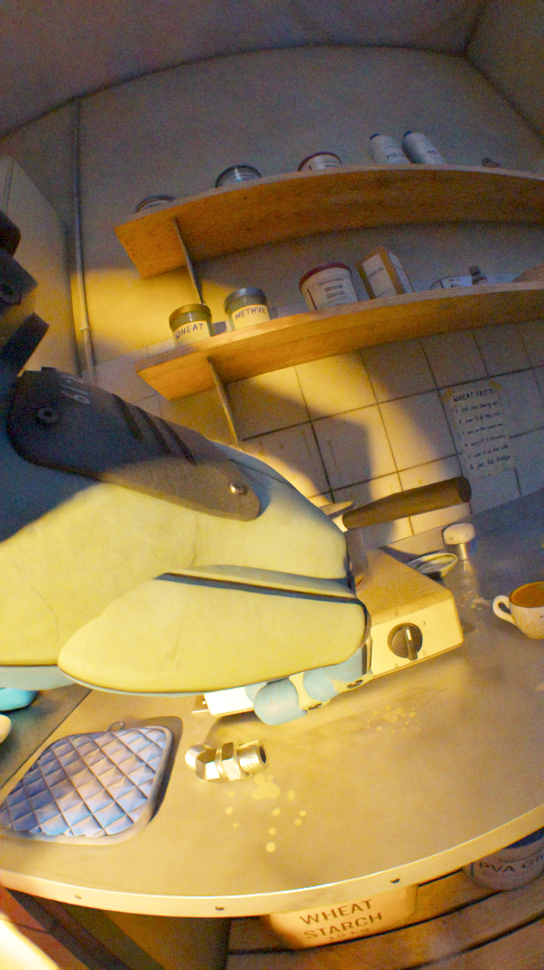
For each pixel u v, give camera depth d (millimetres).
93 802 201
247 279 727
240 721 319
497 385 715
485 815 131
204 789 225
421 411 720
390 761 211
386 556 539
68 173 738
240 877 134
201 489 50
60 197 737
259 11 566
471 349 719
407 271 723
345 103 730
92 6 412
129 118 738
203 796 216
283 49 736
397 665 320
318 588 58
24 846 149
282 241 727
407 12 563
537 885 293
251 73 736
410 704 272
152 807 200
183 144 734
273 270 726
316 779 214
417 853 124
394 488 719
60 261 681
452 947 249
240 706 322
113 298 730
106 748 282
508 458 714
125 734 307
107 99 741
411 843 133
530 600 290
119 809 194
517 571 455
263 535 57
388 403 721
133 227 548
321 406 722
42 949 146
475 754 184
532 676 235
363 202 626
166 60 706
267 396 724
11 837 156
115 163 736
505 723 200
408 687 298
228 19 584
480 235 721
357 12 582
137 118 738
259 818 185
